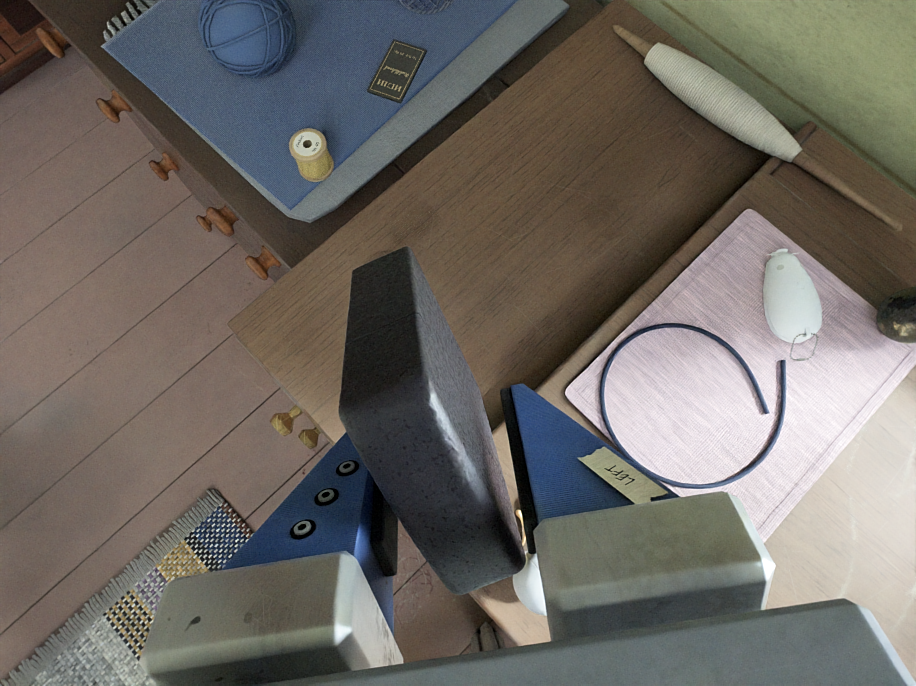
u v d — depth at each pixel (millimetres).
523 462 94
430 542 84
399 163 568
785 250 443
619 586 66
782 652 54
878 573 393
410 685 57
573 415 422
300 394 465
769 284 436
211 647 69
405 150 562
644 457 410
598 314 483
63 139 1386
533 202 510
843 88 504
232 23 504
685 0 558
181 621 72
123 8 619
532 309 484
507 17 596
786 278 427
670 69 518
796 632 55
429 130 575
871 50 467
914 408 423
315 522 86
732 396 422
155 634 71
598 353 434
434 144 574
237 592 73
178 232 1320
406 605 1110
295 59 579
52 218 1330
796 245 453
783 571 393
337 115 562
